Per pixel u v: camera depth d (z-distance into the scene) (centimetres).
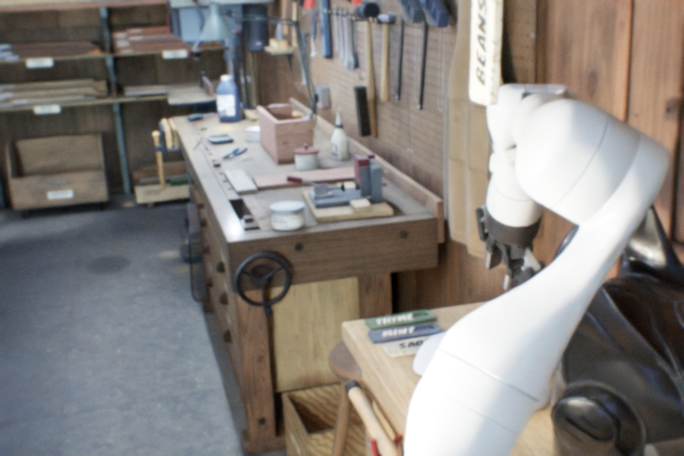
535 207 114.8
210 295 418.3
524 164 74.3
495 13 80.1
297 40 391.4
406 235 250.2
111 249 533.7
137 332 409.3
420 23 257.1
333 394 296.6
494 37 80.6
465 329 72.4
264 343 291.6
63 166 637.6
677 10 142.8
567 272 72.7
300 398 293.4
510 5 197.9
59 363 381.3
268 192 288.3
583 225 75.7
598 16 167.5
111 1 592.5
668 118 148.2
